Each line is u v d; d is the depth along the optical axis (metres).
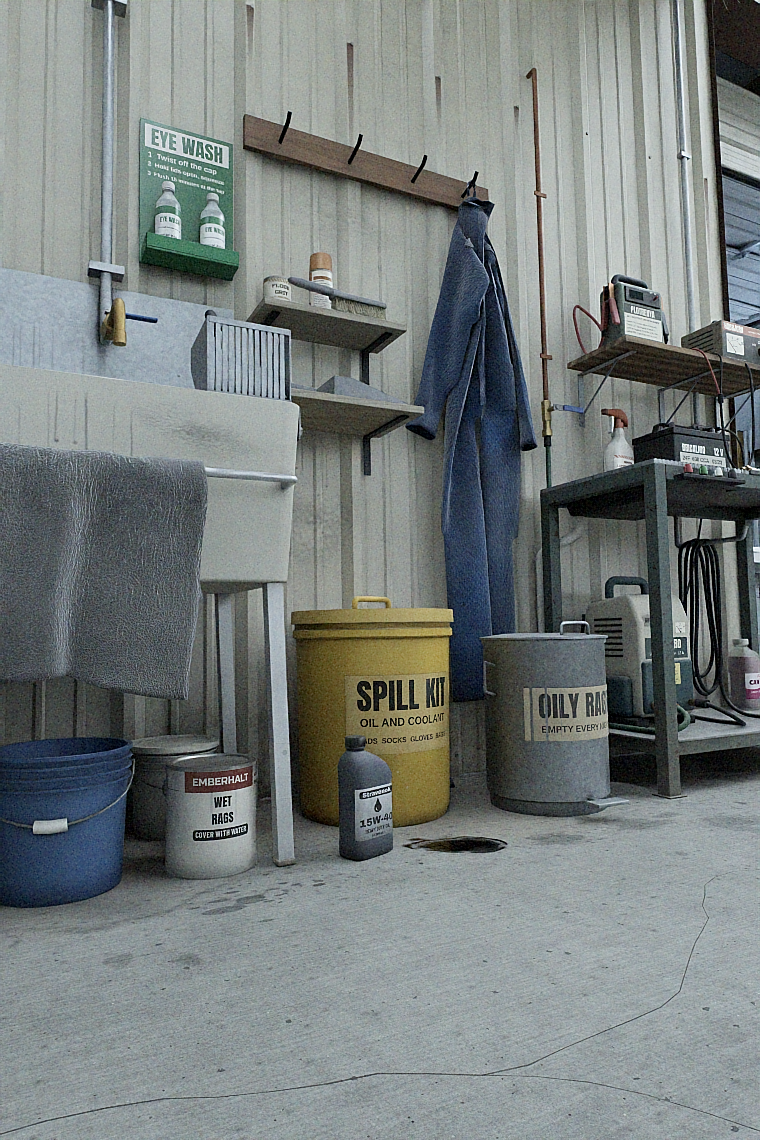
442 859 1.362
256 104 2.022
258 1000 0.849
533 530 2.339
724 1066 0.707
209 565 1.303
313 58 2.129
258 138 1.989
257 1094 0.676
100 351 1.774
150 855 1.417
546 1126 0.626
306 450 2.030
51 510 1.098
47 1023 0.807
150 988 0.883
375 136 2.210
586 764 1.671
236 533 1.326
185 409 1.288
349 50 2.163
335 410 1.835
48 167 1.777
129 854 1.426
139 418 1.253
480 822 1.620
